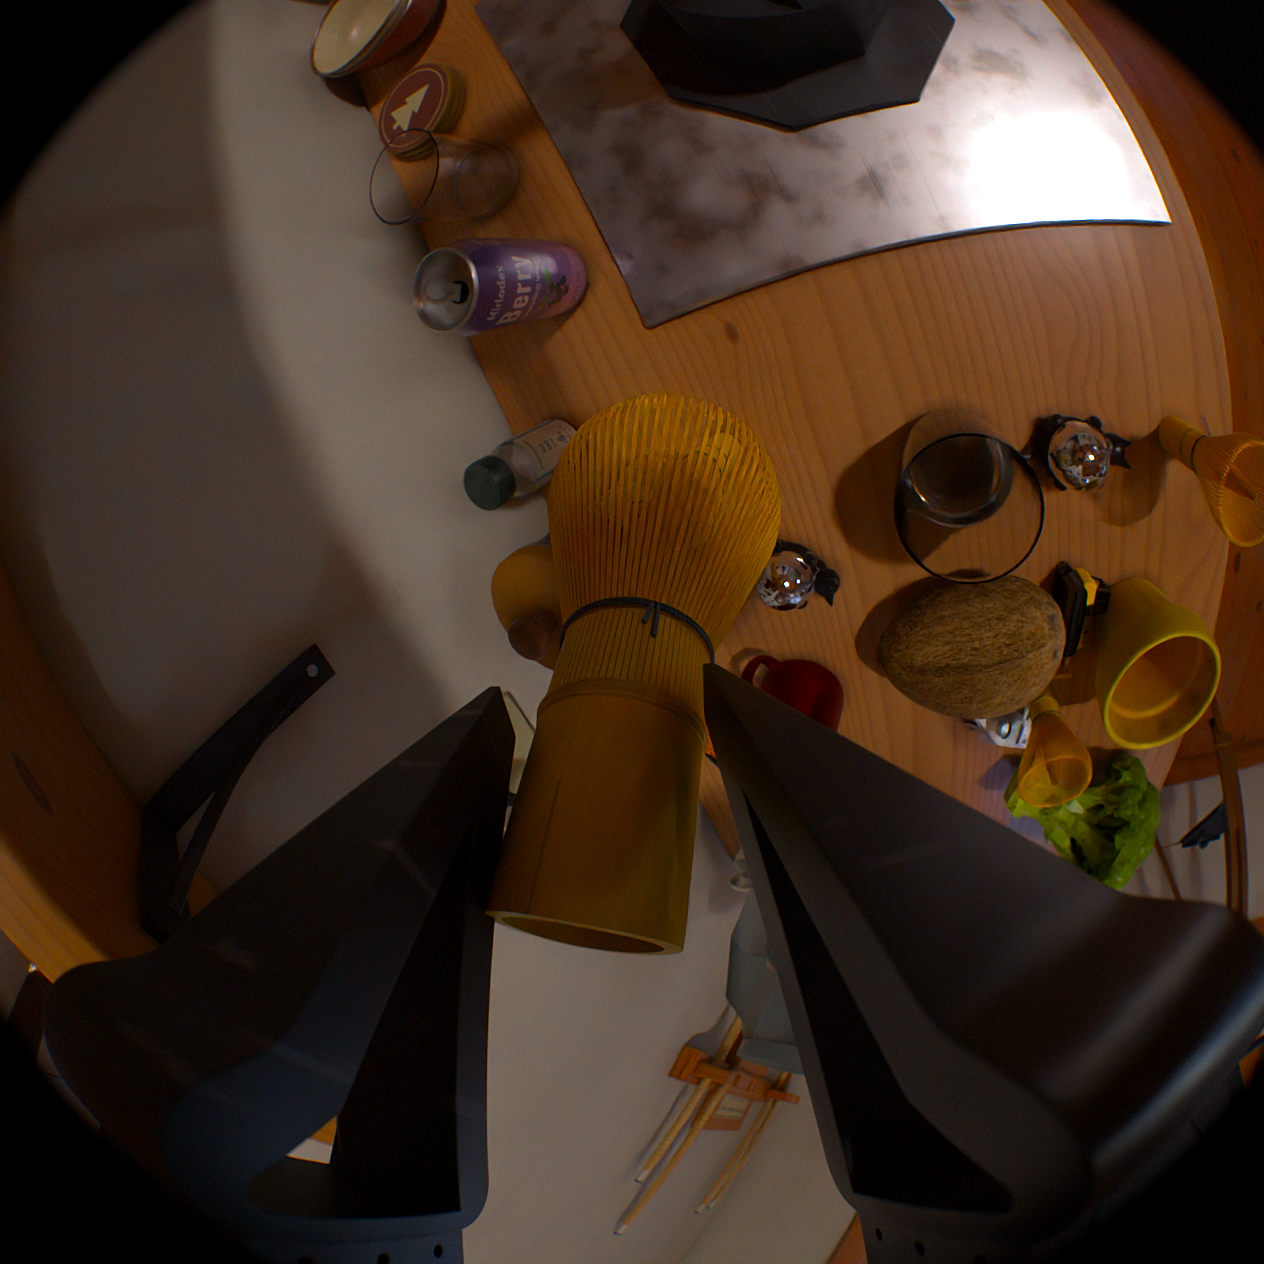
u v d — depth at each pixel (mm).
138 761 157
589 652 77
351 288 284
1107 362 185
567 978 398
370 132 261
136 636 167
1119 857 229
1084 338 187
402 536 332
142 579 172
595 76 193
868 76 136
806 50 125
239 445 225
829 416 304
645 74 185
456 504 374
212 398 205
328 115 215
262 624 239
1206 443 129
